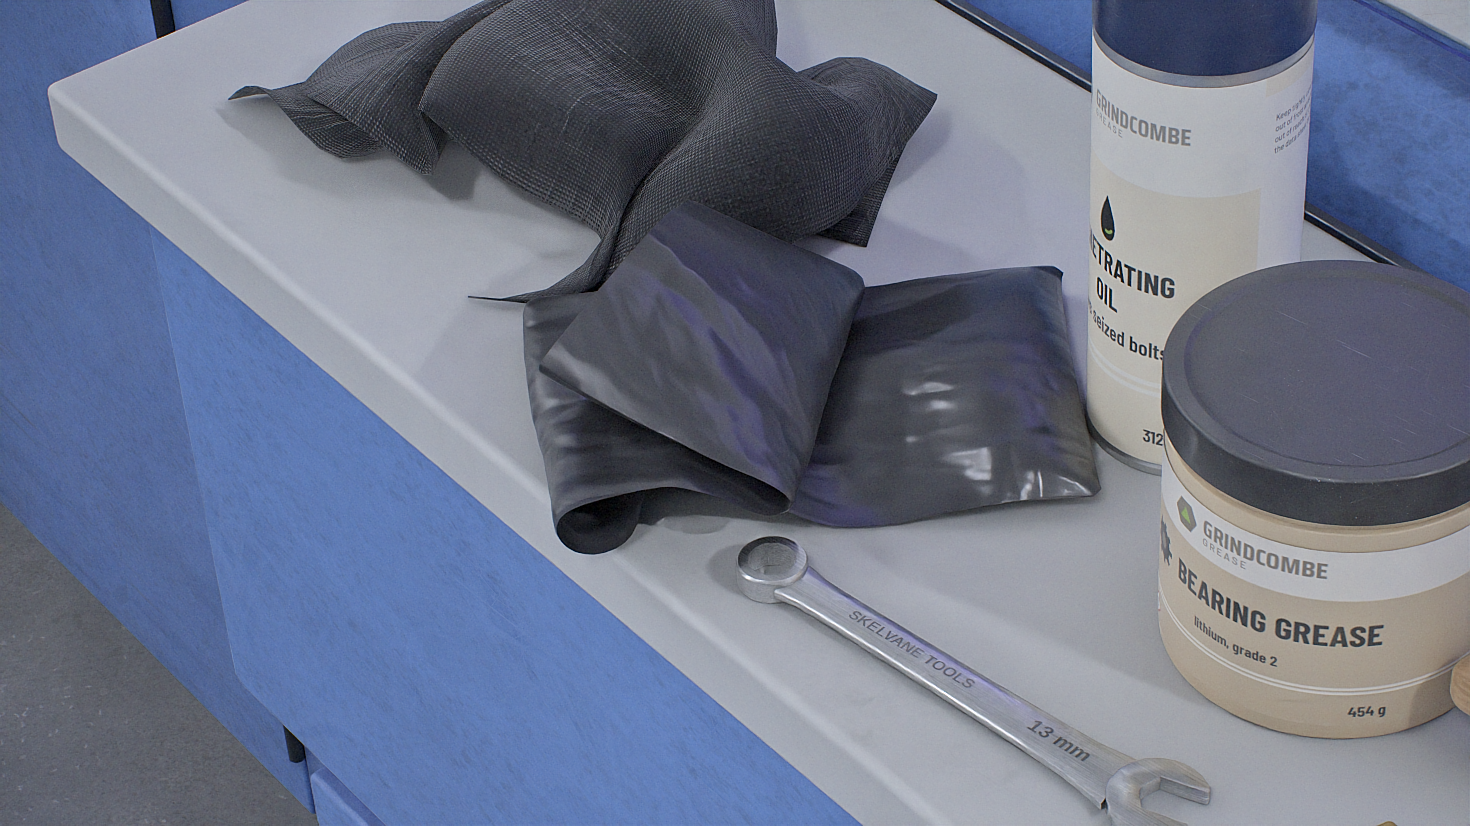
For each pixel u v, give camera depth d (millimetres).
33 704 2625
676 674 1132
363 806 1453
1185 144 996
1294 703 971
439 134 1184
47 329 2374
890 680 1008
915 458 1079
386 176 1229
